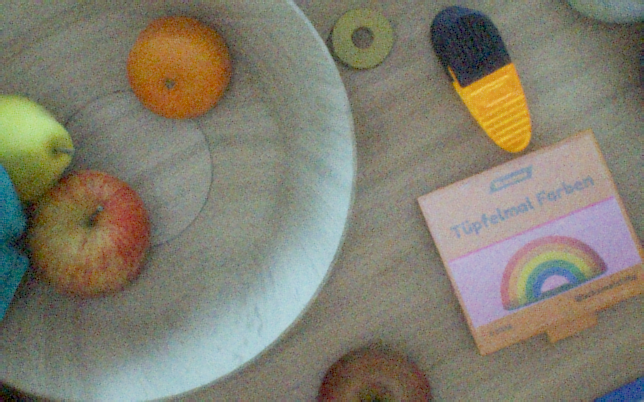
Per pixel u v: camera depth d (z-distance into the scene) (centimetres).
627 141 92.7
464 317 92.5
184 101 87.0
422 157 92.9
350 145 83.7
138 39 87.4
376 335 92.6
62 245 84.4
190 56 85.6
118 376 85.2
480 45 89.1
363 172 93.0
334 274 92.8
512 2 93.2
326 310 92.7
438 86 93.1
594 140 90.8
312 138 86.7
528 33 93.1
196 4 88.1
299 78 86.4
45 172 82.1
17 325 87.1
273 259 87.8
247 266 89.3
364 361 86.7
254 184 90.7
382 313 92.6
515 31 93.1
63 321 88.8
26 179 83.4
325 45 84.1
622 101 92.8
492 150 92.9
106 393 84.0
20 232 84.4
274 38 86.4
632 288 90.4
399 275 92.7
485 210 90.8
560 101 92.9
